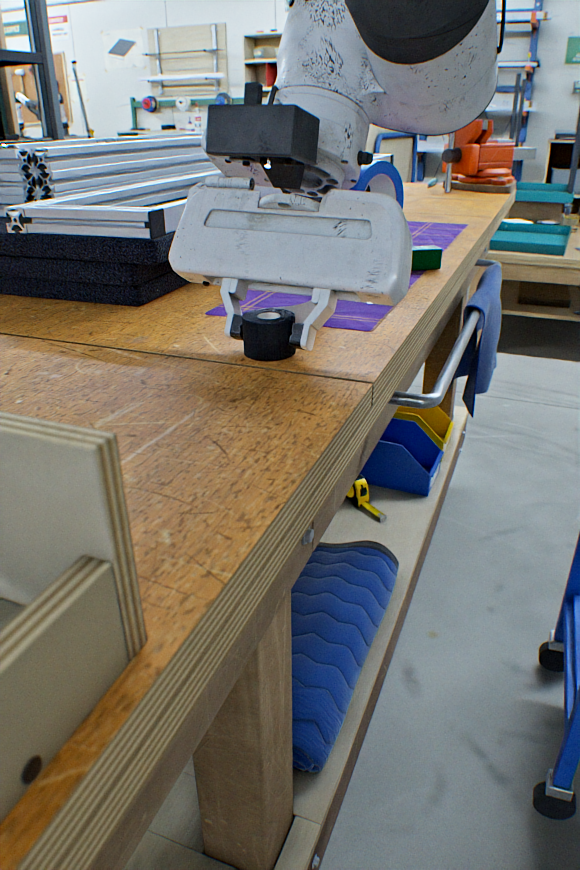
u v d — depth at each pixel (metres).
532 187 4.091
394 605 1.200
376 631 1.099
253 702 0.618
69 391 0.449
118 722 0.202
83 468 0.190
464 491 2.009
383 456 1.544
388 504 1.512
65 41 6.869
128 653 0.222
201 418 0.407
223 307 0.638
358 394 0.439
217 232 0.517
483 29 0.416
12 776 0.172
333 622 1.047
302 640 1.019
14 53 3.036
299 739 0.871
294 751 0.863
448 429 1.736
